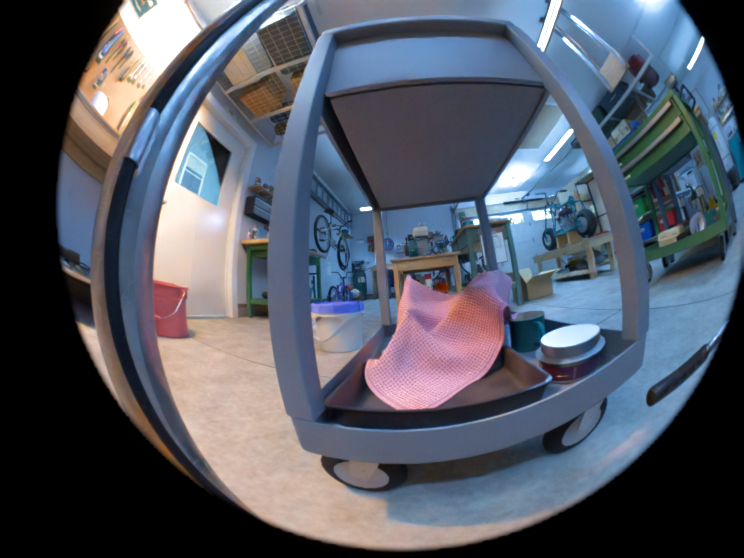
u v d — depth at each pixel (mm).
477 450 103
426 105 371
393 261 1821
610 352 173
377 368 314
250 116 2190
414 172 610
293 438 217
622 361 108
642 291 134
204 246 1469
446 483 113
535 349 338
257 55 1480
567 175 5591
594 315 676
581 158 4578
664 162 543
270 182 2684
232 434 147
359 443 116
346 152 514
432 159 553
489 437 109
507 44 343
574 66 2000
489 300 374
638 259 150
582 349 179
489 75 300
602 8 921
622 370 102
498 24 339
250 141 2211
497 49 333
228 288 1641
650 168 619
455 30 367
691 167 1312
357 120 392
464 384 271
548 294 1678
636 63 1231
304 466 137
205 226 1520
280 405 346
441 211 6523
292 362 152
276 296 176
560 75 261
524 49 313
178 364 311
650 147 549
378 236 831
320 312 987
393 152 508
